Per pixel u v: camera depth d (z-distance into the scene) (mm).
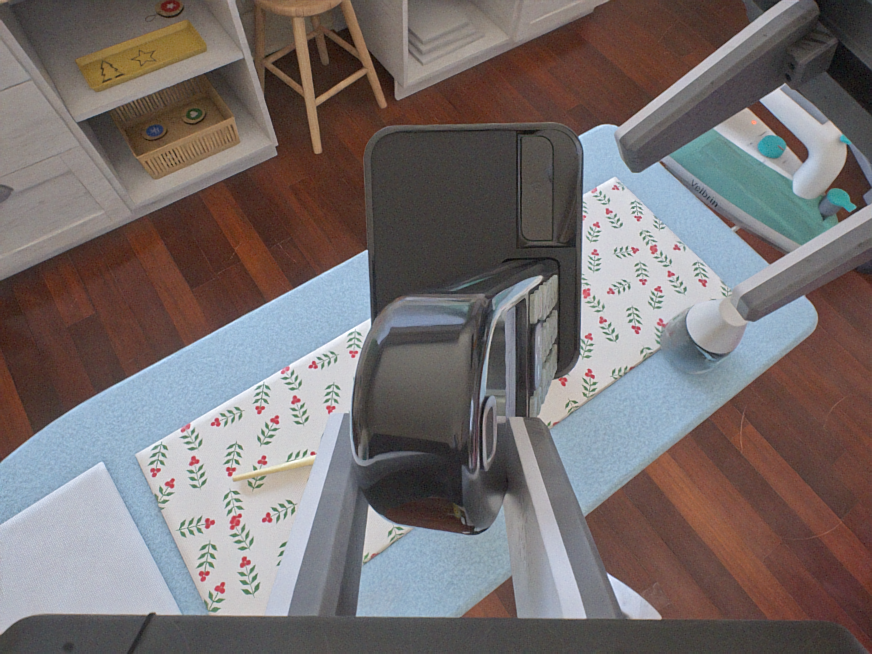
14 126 1225
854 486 1439
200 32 1463
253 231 1698
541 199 230
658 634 59
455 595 492
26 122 1233
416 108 1962
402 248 232
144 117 1726
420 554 506
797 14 152
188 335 1536
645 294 637
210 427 544
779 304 155
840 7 146
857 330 1647
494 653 57
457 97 1996
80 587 477
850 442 1491
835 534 1383
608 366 595
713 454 1458
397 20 1683
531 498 96
